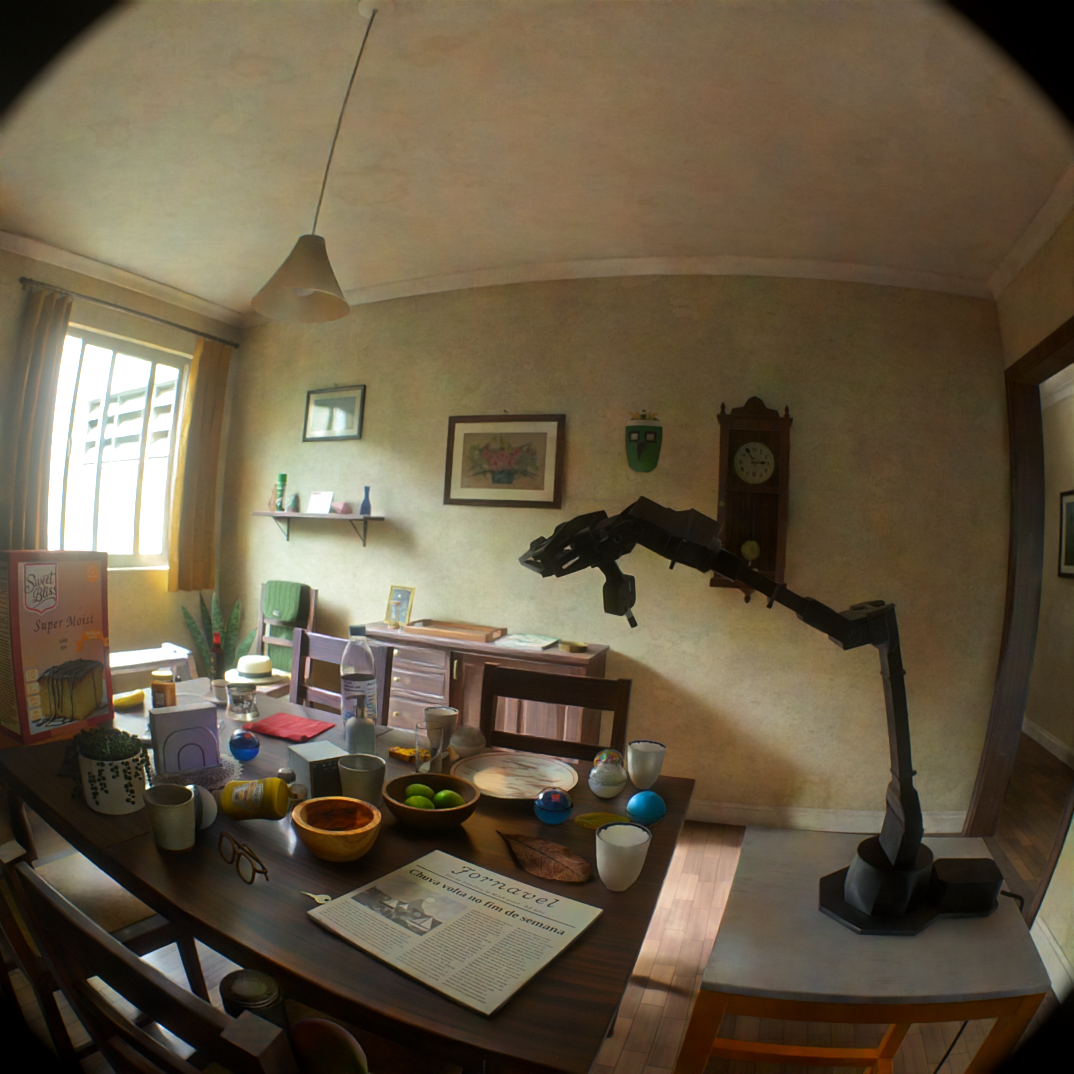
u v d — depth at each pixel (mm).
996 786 2099
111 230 2089
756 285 2559
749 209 2075
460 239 2601
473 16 1132
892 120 1275
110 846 705
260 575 3531
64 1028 613
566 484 2883
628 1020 1307
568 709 2503
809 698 2512
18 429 2063
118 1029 380
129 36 920
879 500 2401
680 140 1682
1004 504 2179
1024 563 2081
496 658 2630
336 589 3328
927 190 1586
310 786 1014
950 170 1413
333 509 3258
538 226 2446
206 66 1176
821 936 631
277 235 2454
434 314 3115
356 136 1714
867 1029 1106
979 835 2113
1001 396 2162
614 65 1326
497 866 874
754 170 1785
